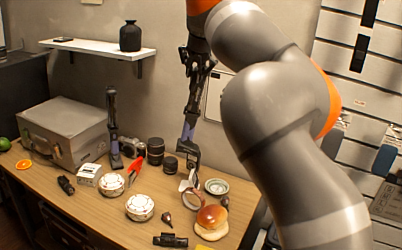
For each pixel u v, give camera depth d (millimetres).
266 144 334
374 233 931
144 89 1177
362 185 884
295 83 359
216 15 492
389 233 899
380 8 639
